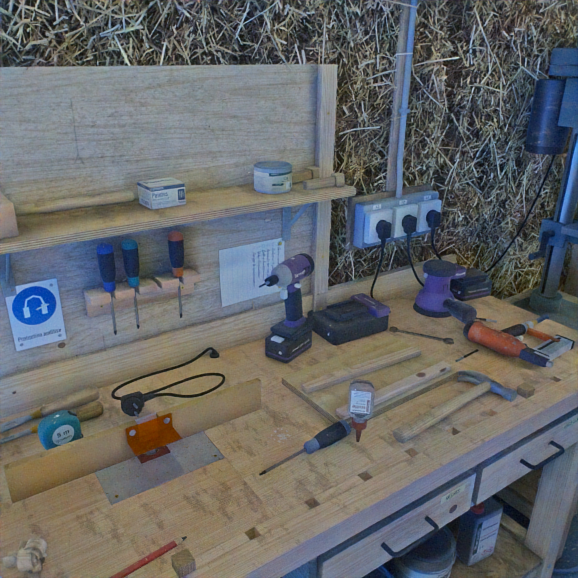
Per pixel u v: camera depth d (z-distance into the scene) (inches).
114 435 40.17
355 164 60.27
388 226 60.52
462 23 63.43
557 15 73.45
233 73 47.67
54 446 41.70
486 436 44.47
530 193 83.05
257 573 33.25
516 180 78.64
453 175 71.01
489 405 48.35
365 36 55.93
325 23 49.40
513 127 72.50
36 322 45.28
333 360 53.70
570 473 59.51
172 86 45.13
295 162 54.34
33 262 43.71
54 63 40.66
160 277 49.50
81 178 43.59
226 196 47.55
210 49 47.73
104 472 40.34
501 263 82.27
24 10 38.75
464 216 73.20
